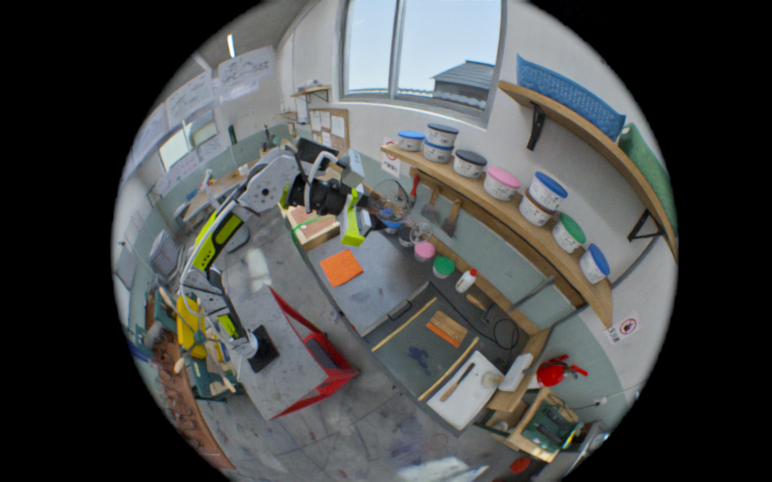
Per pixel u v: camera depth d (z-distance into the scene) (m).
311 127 1.437
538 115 0.267
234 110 1.506
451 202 0.725
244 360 0.394
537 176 0.297
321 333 1.179
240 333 0.298
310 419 0.838
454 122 0.499
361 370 1.197
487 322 0.678
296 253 1.881
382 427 0.882
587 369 0.338
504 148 0.423
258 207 0.195
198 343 0.452
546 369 0.488
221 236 0.169
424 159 0.521
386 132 0.780
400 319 0.695
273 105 2.055
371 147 0.938
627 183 0.120
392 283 0.701
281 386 0.377
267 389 0.354
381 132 0.805
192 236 1.872
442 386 0.520
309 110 1.274
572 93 0.091
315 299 1.559
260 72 0.829
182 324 0.400
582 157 0.229
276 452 0.478
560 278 0.429
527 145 0.352
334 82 0.824
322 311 1.492
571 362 0.439
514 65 0.205
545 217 0.325
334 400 0.997
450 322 0.666
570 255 0.302
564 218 0.302
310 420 0.832
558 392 0.520
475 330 0.671
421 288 0.724
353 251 0.789
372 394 1.072
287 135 2.543
